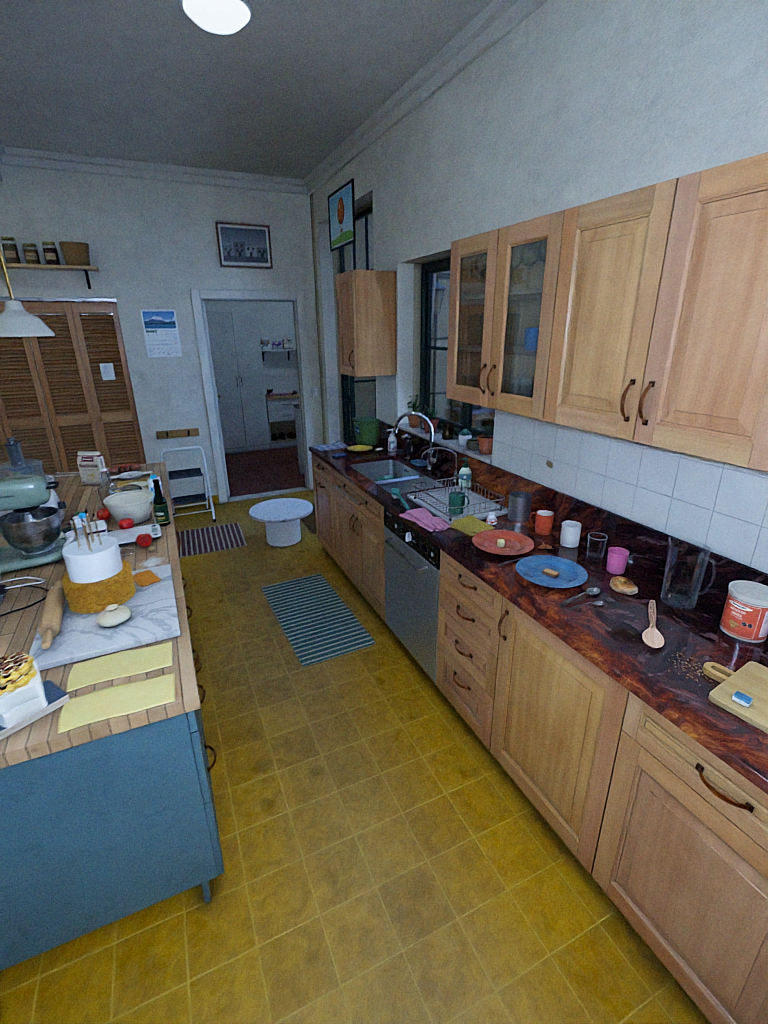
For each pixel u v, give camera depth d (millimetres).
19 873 1296
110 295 4290
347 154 3724
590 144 1843
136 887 1471
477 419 5701
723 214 1176
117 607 1540
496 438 2632
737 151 1410
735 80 1388
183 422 4869
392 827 1848
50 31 2265
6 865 1274
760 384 1166
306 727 2313
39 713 1185
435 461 3120
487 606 1895
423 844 1786
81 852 1355
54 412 4430
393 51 2461
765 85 1326
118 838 1391
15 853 1274
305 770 2089
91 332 4359
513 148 2202
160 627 1510
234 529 4578
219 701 2480
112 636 1468
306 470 5638
